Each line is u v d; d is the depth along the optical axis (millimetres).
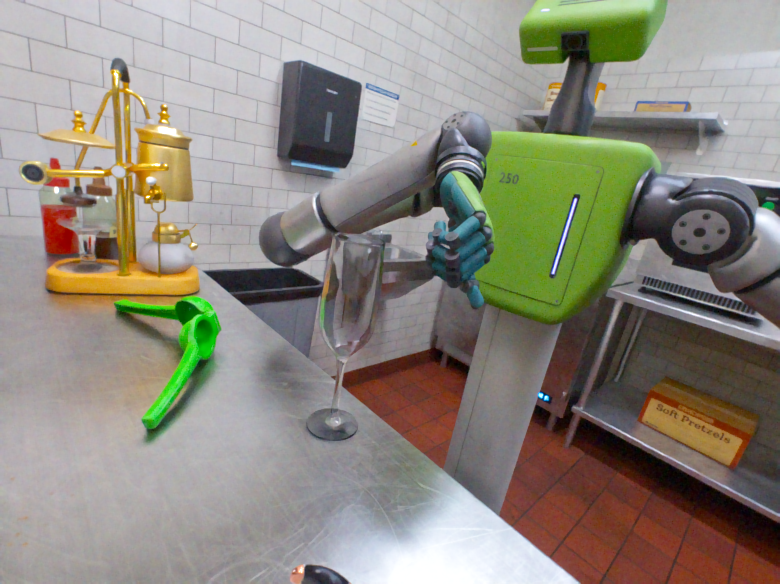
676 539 1604
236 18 1297
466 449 826
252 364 532
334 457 390
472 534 331
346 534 311
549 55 590
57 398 402
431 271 449
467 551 315
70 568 253
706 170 2069
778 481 1689
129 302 607
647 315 2327
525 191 629
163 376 470
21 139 1054
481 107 2276
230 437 391
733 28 1943
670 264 1695
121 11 1103
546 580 302
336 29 1538
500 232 666
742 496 1552
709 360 2134
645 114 1993
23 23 988
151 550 273
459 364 2830
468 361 2519
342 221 574
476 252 422
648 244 1747
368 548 302
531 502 1661
